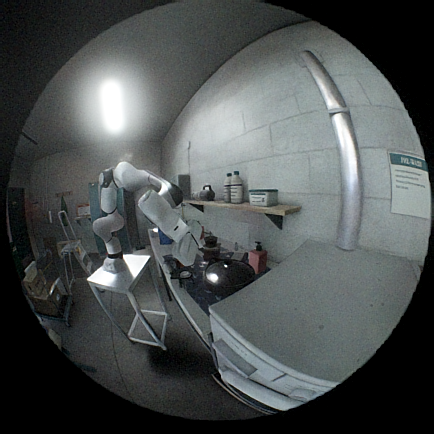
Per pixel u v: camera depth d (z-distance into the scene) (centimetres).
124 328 76.1
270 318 18.2
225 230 120.8
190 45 52.7
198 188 156.4
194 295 52.6
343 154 32.8
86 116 102.2
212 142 122.4
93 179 226.5
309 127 49.2
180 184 165.0
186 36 38.5
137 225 310.3
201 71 98.2
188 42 47.8
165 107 168.9
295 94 48.0
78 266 156.4
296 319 16.1
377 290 10.1
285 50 33.9
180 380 33.3
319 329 11.5
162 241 115.0
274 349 11.0
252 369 10.8
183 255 41.5
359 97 17.9
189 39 43.5
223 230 123.4
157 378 29.2
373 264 19.7
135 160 289.4
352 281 19.1
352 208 32.5
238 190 83.6
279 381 5.8
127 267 74.6
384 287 8.7
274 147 70.1
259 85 65.1
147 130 239.0
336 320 11.4
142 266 80.0
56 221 156.0
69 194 182.6
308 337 11.0
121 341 57.0
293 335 12.7
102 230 59.5
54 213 150.7
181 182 165.5
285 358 8.5
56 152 129.3
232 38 44.9
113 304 106.0
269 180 77.2
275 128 66.4
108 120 148.1
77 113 79.8
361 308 9.7
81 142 169.4
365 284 15.1
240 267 60.5
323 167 48.7
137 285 160.1
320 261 34.0
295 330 13.6
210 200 114.0
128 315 97.6
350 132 27.0
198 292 54.8
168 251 101.0
